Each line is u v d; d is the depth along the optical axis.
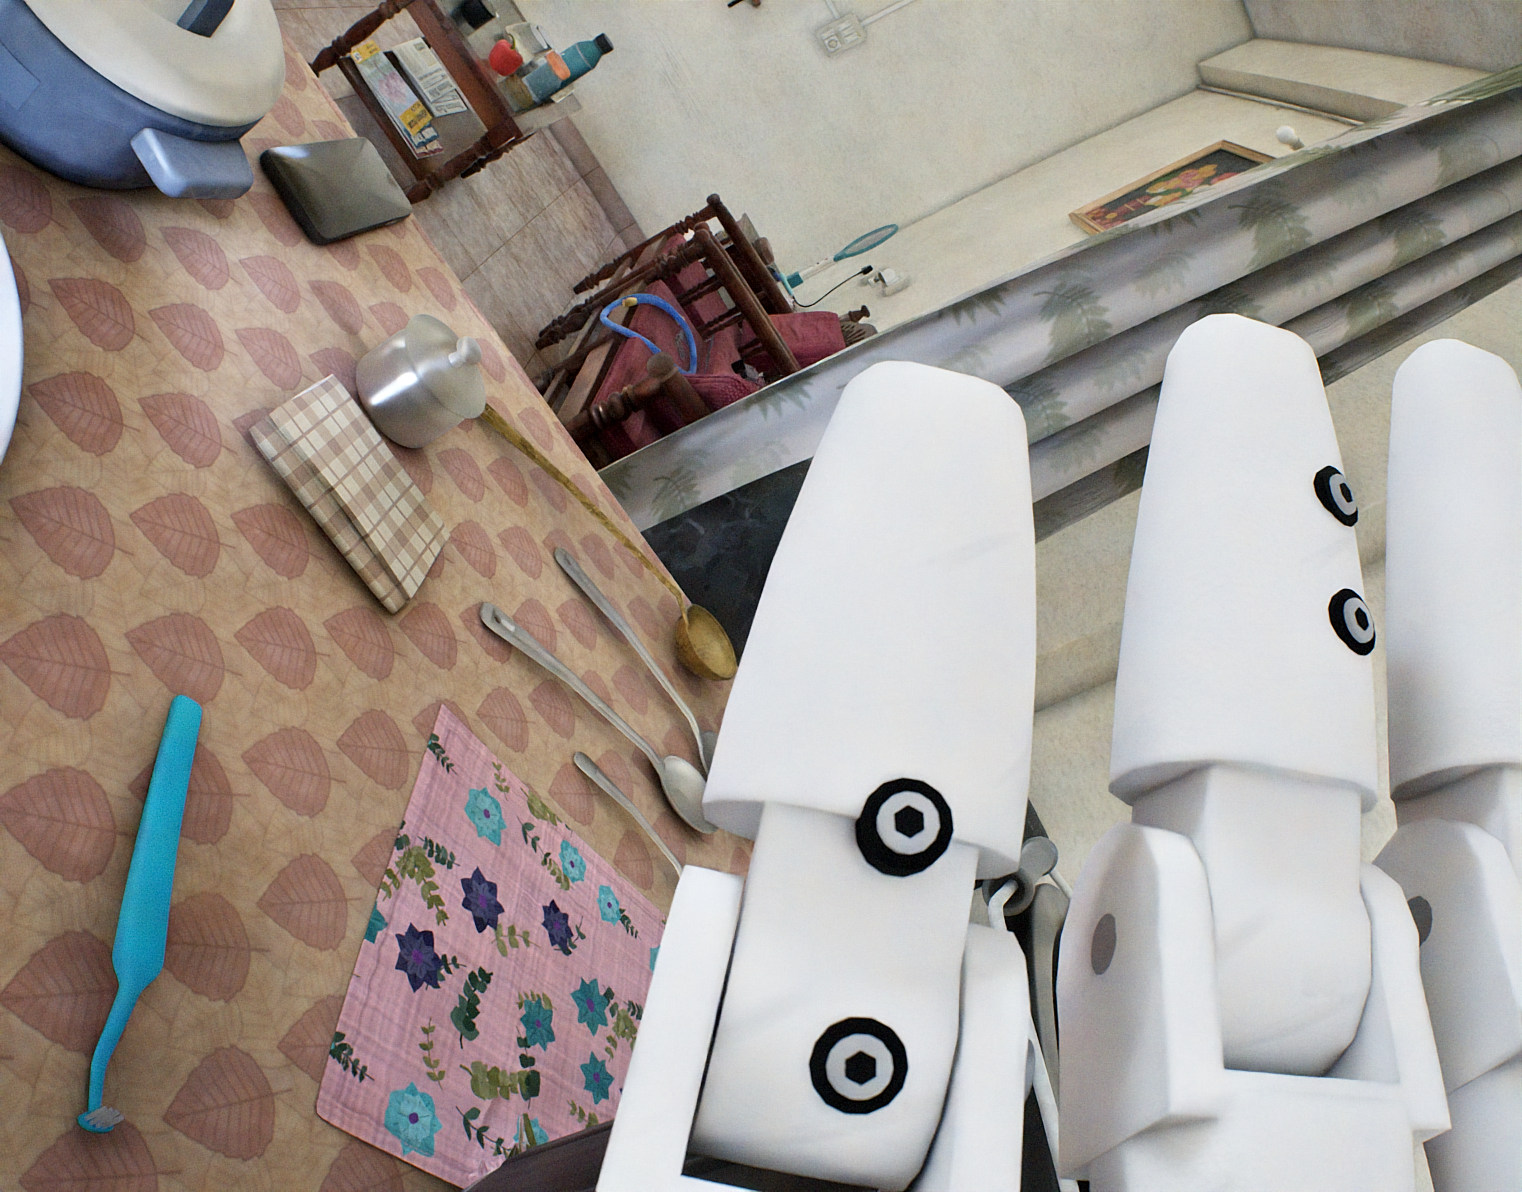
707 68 3.683
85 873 0.262
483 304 2.506
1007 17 3.517
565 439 0.774
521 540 0.636
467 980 0.407
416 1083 0.350
